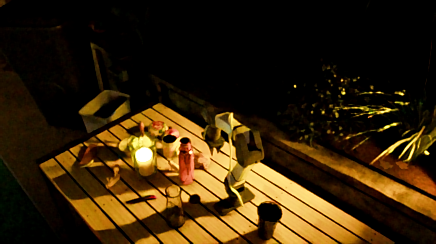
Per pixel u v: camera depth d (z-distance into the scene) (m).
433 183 1.634
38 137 2.944
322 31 5.324
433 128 1.493
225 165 1.601
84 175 1.541
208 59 2.533
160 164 1.606
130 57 2.665
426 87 3.735
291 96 2.059
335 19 5.866
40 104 2.886
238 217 1.338
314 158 1.775
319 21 5.762
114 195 1.441
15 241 2.056
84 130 3.034
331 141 1.913
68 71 2.588
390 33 5.253
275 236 1.262
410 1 5.518
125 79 2.739
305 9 6.394
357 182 1.632
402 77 3.946
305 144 1.875
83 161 1.603
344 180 1.687
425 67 4.183
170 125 1.883
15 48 2.434
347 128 2.025
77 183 1.513
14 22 2.295
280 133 1.962
